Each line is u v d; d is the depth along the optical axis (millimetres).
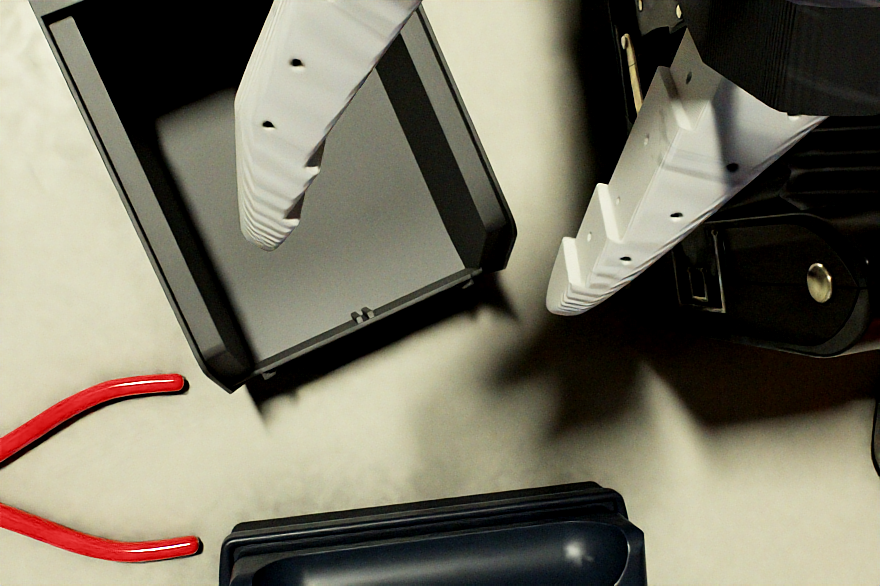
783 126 113
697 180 120
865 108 96
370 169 346
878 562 388
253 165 121
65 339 337
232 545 325
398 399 356
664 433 373
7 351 334
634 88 324
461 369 359
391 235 348
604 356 368
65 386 337
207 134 337
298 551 318
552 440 366
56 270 336
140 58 332
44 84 334
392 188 347
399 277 346
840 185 254
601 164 366
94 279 338
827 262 219
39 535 329
